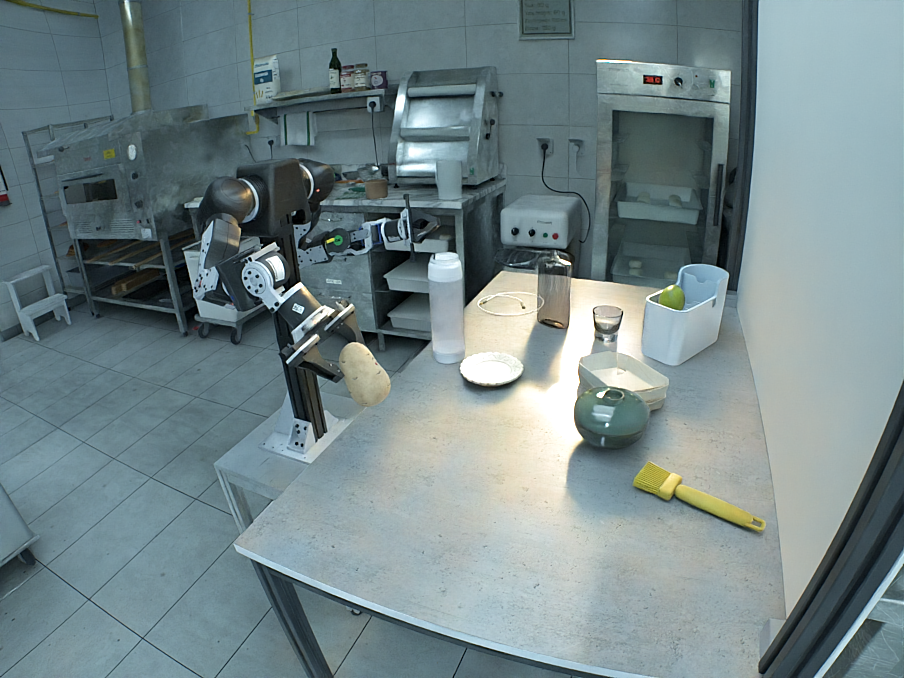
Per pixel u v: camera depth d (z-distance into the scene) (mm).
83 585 1390
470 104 2668
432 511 730
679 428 880
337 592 604
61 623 1252
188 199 3074
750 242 1223
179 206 3012
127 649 1200
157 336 3278
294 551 657
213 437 2226
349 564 639
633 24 2379
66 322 3622
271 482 1268
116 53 3643
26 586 1363
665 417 914
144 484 1903
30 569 1426
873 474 315
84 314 3763
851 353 480
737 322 1277
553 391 1016
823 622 356
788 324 781
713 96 1800
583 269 3083
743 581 564
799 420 645
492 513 723
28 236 3414
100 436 2199
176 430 2271
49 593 1345
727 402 943
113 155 2795
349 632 1343
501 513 722
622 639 516
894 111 387
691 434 862
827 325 576
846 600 345
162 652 1209
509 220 2503
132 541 1605
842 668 519
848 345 492
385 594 595
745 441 828
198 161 3089
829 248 587
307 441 1368
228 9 3123
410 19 2778
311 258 1361
